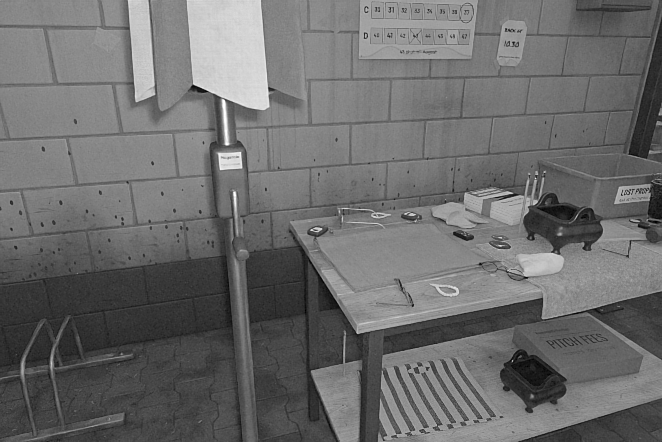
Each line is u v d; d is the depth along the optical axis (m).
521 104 2.354
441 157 2.317
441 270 1.113
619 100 2.549
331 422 1.383
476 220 1.460
